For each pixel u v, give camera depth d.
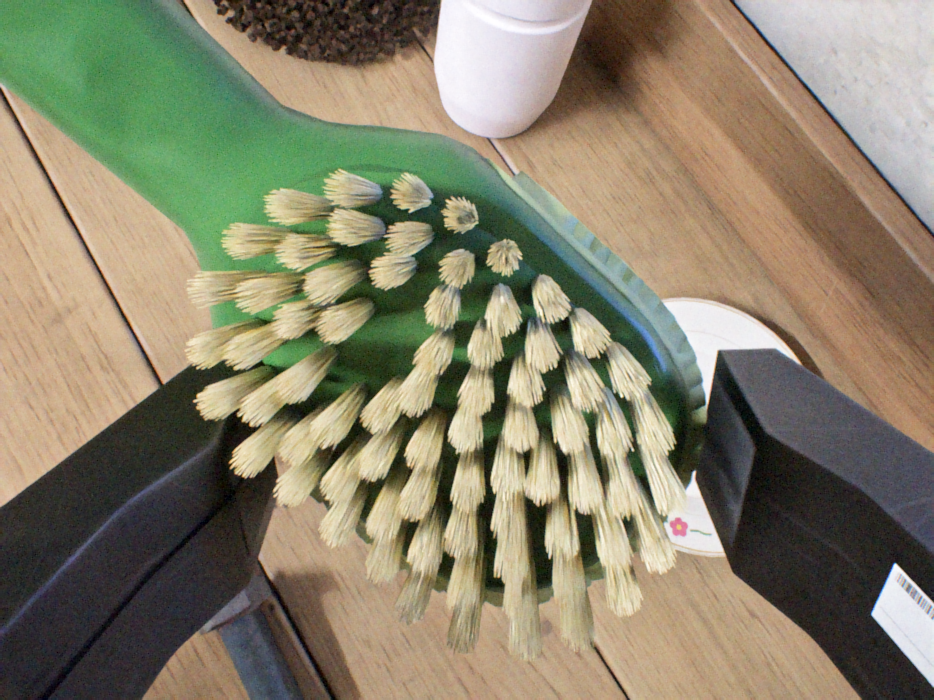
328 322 0.087
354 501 0.097
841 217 0.363
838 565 0.086
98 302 0.363
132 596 0.083
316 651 0.324
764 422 0.091
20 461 0.332
